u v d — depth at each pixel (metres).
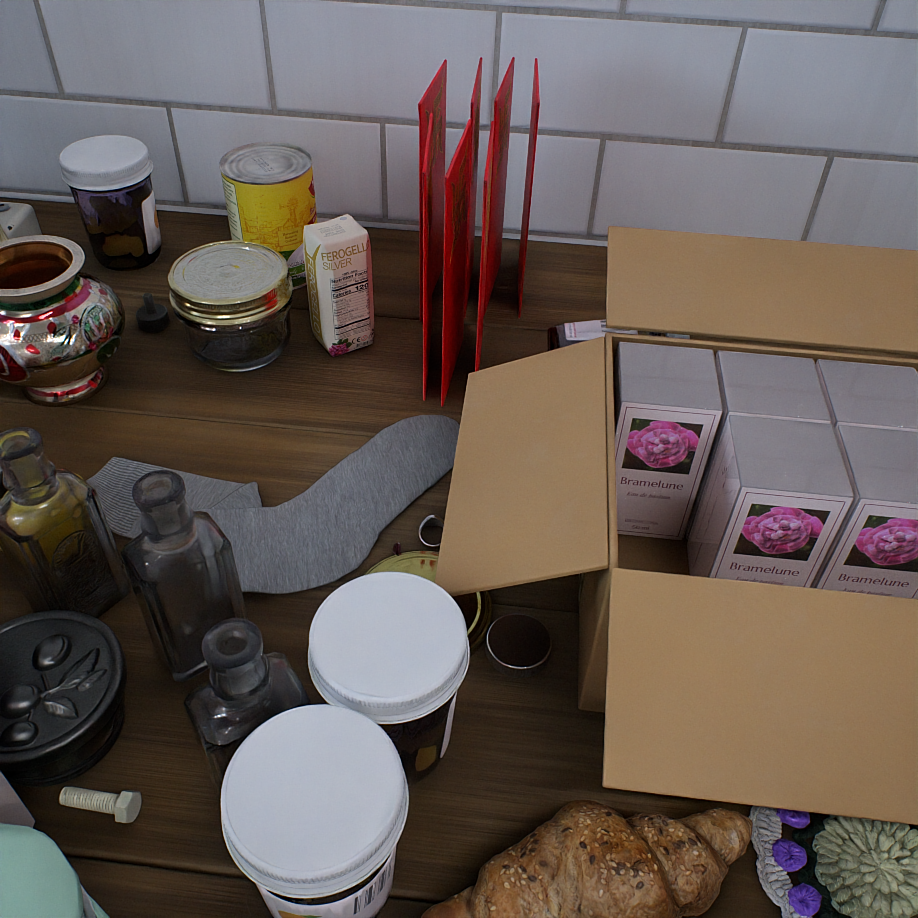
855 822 0.438
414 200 0.847
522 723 0.476
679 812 0.443
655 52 0.730
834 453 0.464
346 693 0.376
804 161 0.779
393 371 0.694
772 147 0.774
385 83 0.772
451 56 0.750
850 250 0.575
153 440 0.629
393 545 0.565
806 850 0.427
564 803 0.444
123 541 0.561
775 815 0.439
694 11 0.705
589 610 0.472
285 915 0.365
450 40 0.741
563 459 0.467
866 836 0.433
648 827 0.399
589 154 0.796
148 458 0.616
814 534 0.462
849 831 0.435
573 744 0.468
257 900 0.407
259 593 0.534
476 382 0.553
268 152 0.745
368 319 0.694
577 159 0.800
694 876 0.386
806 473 0.452
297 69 0.773
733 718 0.367
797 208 0.809
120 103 0.814
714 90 0.745
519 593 0.540
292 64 0.770
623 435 0.508
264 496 0.593
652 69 0.739
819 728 0.364
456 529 0.462
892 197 0.792
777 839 0.430
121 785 0.445
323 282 0.656
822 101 0.742
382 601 0.410
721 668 0.376
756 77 0.734
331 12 0.737
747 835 0.411
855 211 0.805
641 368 0.512
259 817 0.336
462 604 0.519
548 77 0.753
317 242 0.638
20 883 0.273
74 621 0.462
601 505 0.432
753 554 0.478
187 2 0.744
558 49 0.737
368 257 0.662
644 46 0.727
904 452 0.466
